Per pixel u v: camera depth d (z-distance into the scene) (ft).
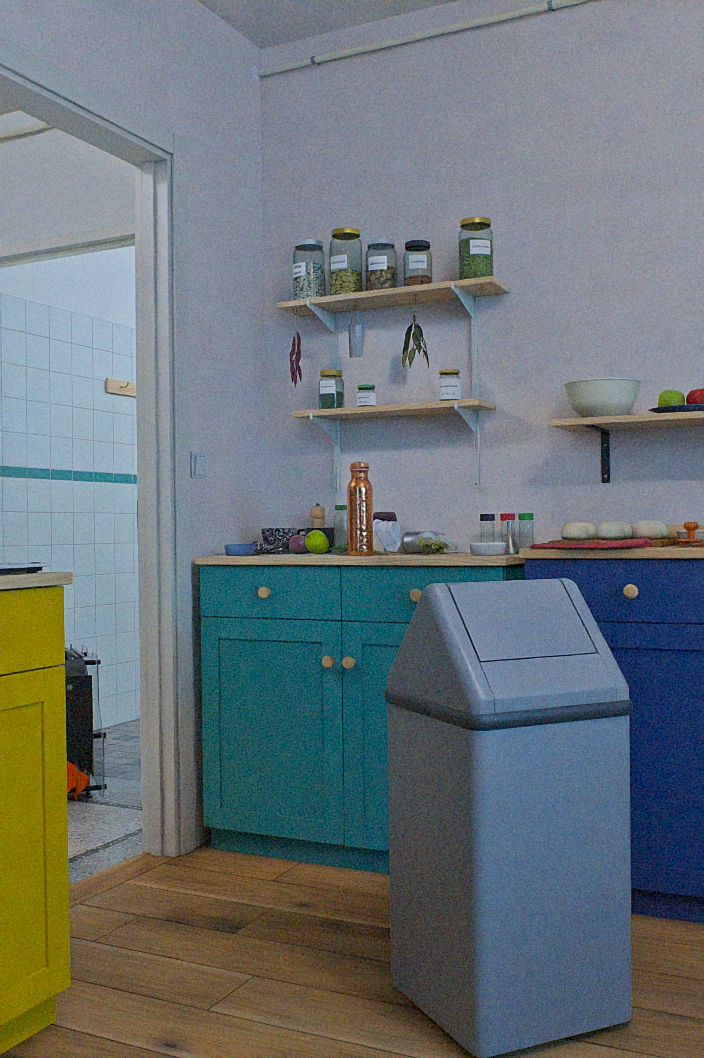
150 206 10.038
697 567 8.001
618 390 9.249
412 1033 6.411
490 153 10.422
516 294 10.310
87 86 8.905
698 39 9.533
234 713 10.011
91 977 7.274
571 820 6.242
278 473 11.508
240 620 9.948
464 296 10.225
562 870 6.214
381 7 10.690
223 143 10.896
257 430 11.446
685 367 9.602
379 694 9.338
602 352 9.938
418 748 6.616
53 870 6.439
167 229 10.000
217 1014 6.696
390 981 7.164
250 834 10.060
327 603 9.536
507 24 10.338
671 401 9.171
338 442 11.150
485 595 6.580
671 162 9.647
